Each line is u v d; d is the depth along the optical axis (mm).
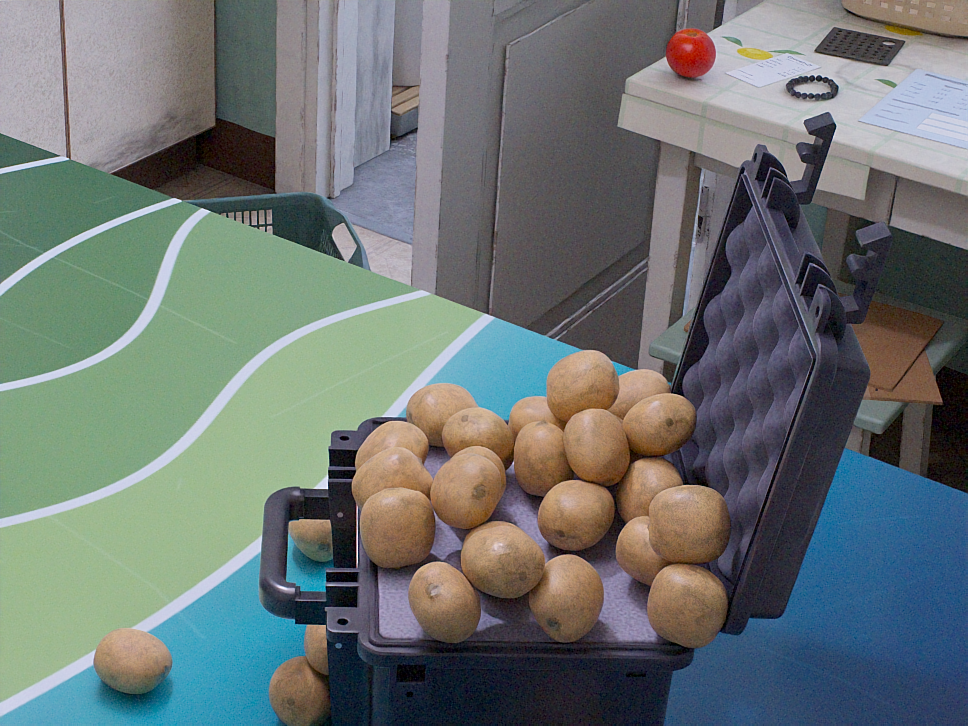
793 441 1167
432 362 1813
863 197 2440
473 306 2840
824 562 1582
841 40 2713
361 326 1862
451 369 1805
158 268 1937
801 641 1493
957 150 2426
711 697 1432
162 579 1514
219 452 1667
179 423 1702
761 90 2554
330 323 1864
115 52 3651
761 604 1236
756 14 2790
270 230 3825
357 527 1336
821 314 1153
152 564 1529
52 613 1471
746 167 1358
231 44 3890
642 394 1427
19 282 1897
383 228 3853
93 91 3636
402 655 1227
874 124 2478
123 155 3759
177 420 1706
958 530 1631
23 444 1661
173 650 1443
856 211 2512
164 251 1968
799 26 2759
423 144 2643
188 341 1821
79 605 1481
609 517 1308
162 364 1783
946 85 2601
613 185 3129
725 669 1460
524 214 2900
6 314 1844
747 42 2696
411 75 4291
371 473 1313
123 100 3711
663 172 2634
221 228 2017
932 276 3245
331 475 1398
